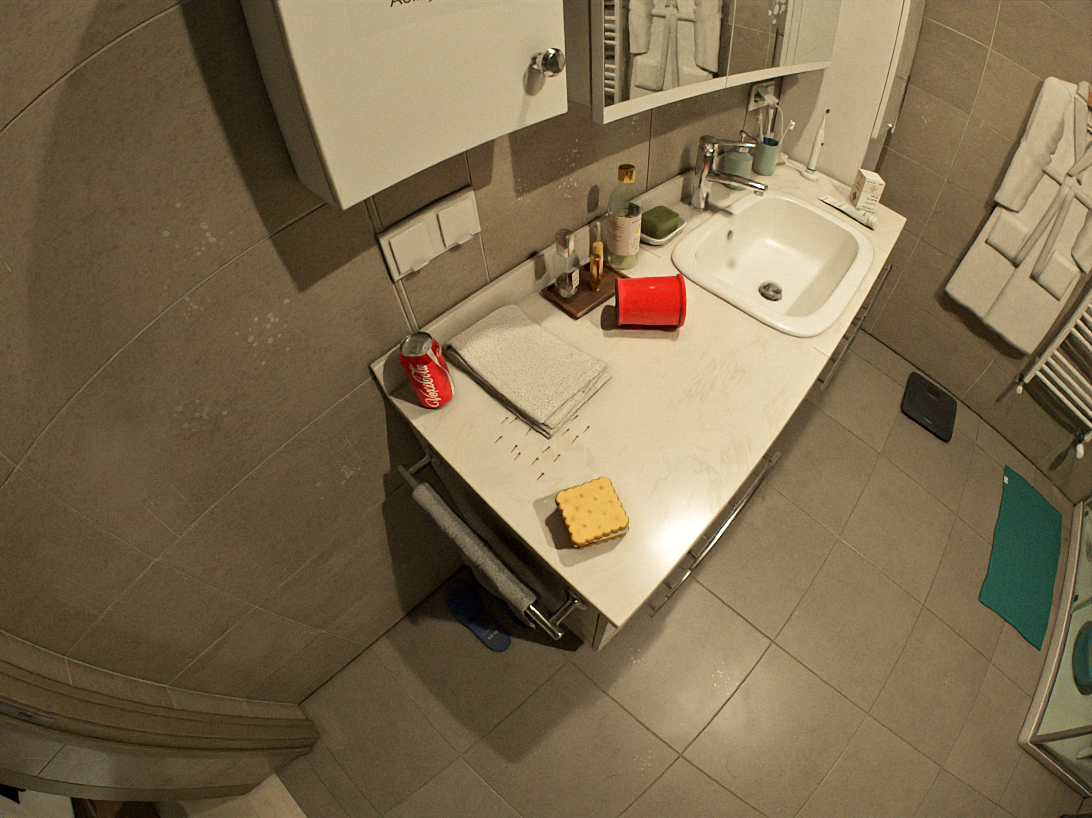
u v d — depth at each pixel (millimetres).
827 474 1514
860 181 1007
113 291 310
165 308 374
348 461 753
